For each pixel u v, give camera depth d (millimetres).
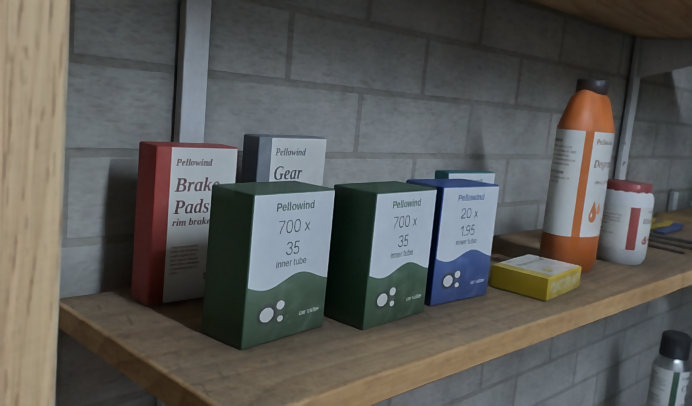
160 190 523
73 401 579
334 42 723
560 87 1087
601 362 1396
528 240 972
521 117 1020
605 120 773
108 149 563
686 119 1513
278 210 464
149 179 525
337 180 762
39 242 189
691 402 1915
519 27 974
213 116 630
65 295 558
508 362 1116
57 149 188
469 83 911
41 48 180
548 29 1031
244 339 460
